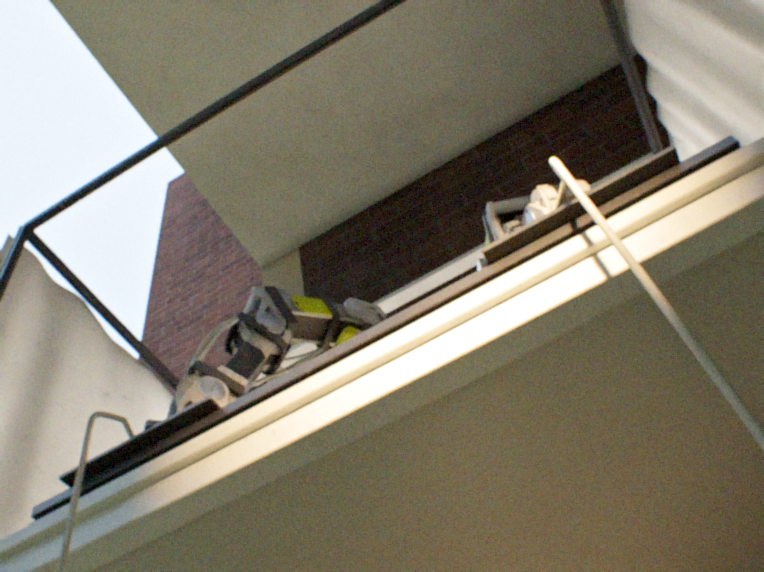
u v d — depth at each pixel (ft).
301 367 2.520
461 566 2.973
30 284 5.096
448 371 2.212
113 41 7.348
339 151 8.371
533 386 2.466
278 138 8.181
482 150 8.423
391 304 6.025
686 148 5.283
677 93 4.825
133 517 2.390
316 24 7.555
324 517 2.682
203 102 7.834
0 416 4.257
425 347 2.277
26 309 4.934
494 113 8.382
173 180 21.043
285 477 2.537
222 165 8.260
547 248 2.350
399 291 5.984
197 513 2.402
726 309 2.403
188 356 14.065
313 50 4.754
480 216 7.569
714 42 3.809
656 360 2.484
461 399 2.450
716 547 3.191
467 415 2.496
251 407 2.540
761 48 3.187
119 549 2.449
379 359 2.304
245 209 8.602
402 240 7.972
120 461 2.656
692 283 2.319
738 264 2.304
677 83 4.798
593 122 7.720
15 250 4.888
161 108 7.802
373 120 8.224
